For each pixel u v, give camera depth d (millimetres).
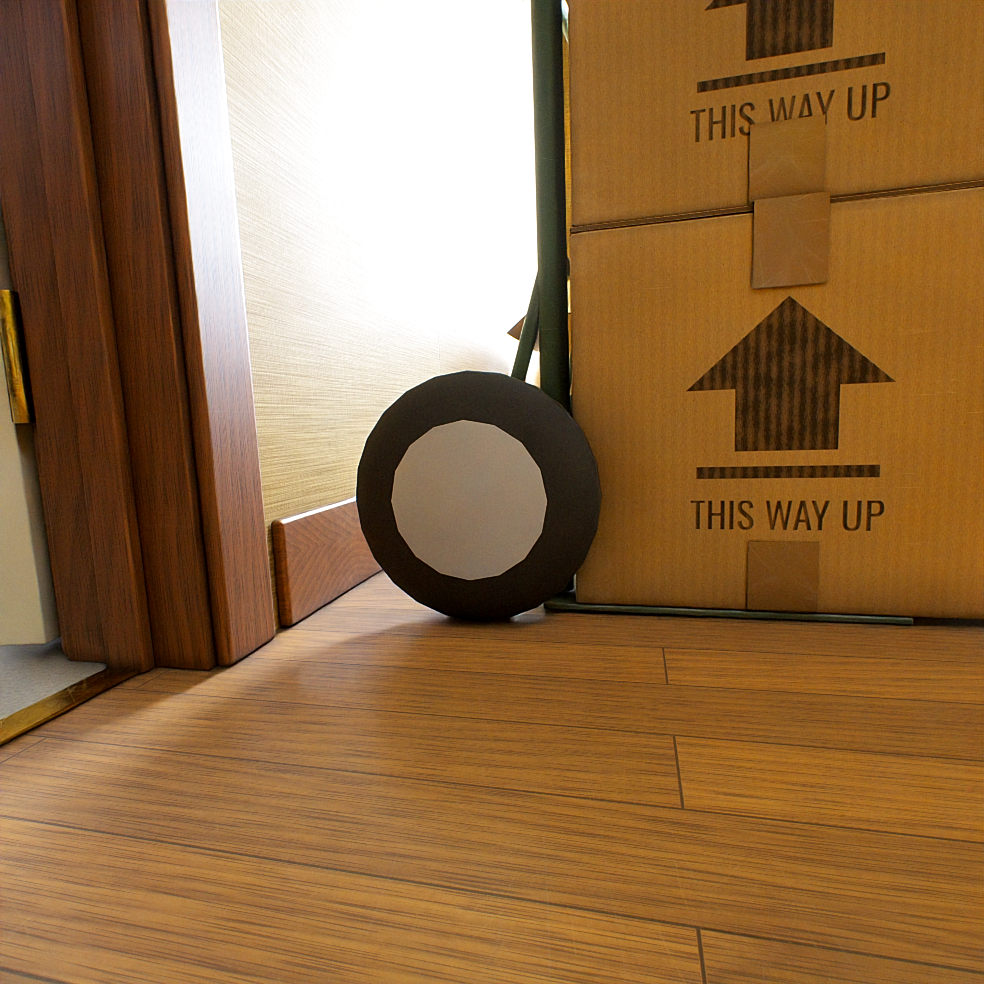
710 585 451
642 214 433
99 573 397
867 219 396
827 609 434
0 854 231
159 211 364
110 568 395
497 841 226
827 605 433
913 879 199
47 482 413
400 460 455
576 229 445
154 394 382
